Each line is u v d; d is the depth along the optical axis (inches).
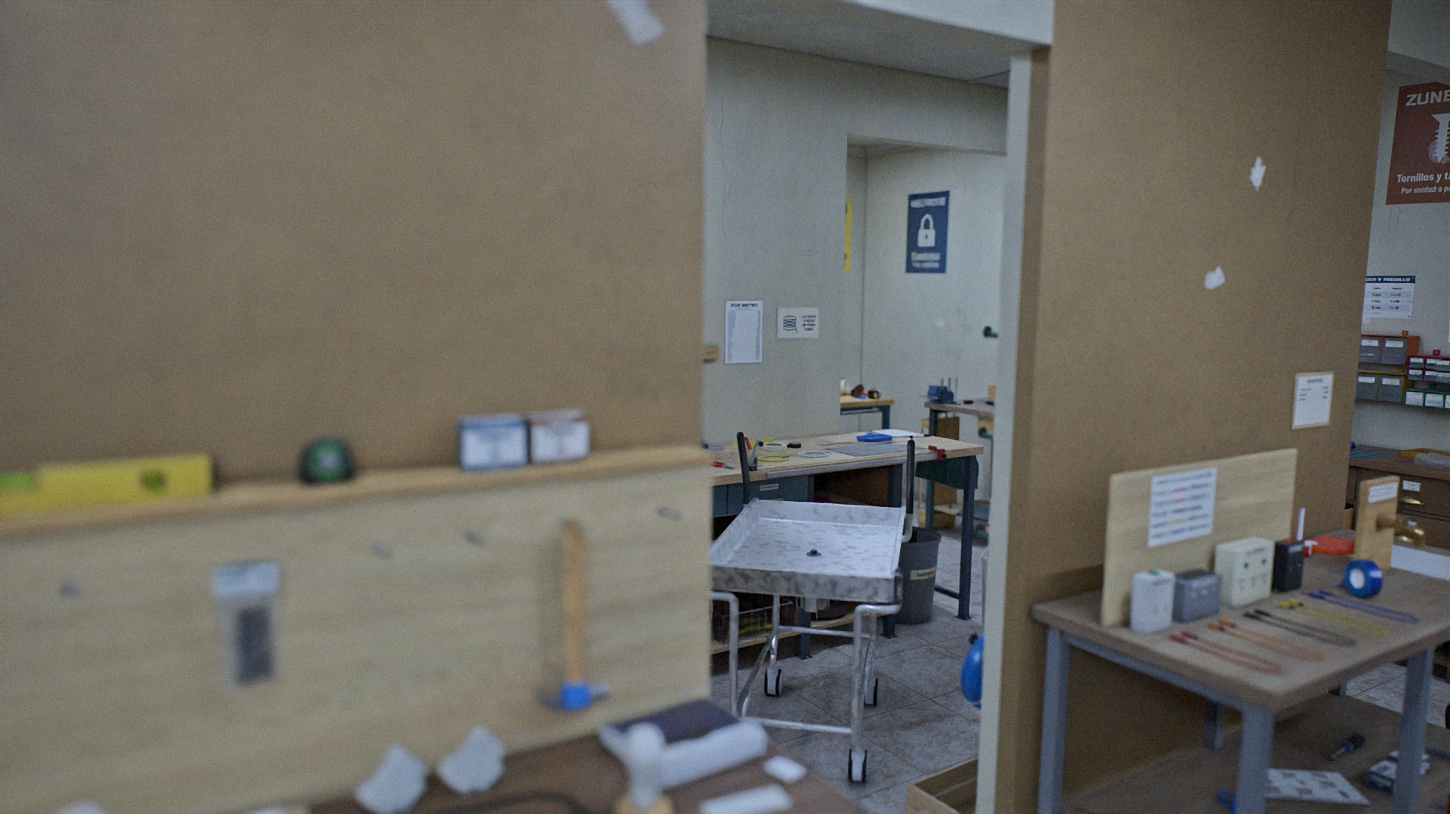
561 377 64.89
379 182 57.29
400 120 57.52
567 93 62.87
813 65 179.94
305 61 54.44
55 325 49.64
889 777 125.46
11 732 47.34
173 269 52.15
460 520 58.25
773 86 175.76
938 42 169.93
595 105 63.99
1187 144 98.72
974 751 132.77
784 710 144.99
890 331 295.34
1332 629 87.54
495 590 59.95
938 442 184.56
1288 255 111.24
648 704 66.91
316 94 54.93
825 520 149.54
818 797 56.96
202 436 53.81
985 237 260.24
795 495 159.69
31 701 47.63
